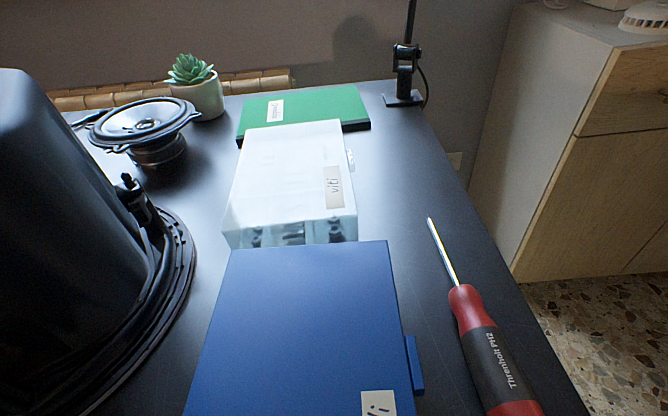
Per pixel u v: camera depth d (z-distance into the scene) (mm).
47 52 892
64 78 939
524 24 817
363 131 490
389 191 381
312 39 898
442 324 255
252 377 189
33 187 190
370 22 876
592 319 1019
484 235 318
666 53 568
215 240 346
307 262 249
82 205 222
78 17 840
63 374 230
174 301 283
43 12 831
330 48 916
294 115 528
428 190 376
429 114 1069
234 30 873
